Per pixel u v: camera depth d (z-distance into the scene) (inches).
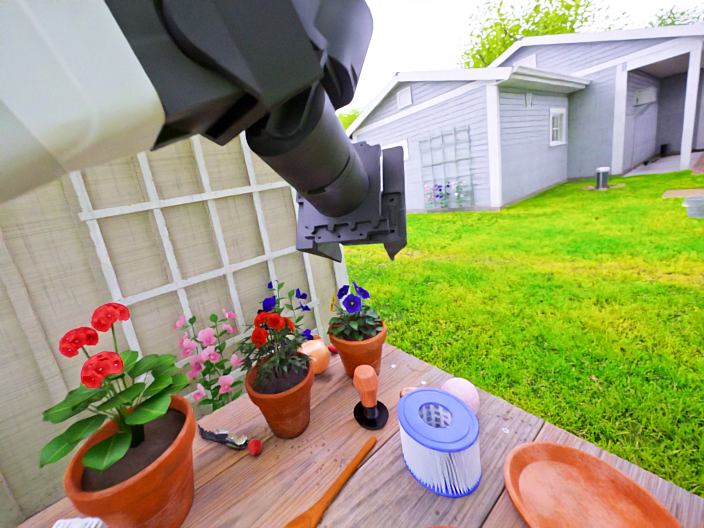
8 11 3.19
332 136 6.31
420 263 131.27
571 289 83.26
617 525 11.58
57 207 39.62
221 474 17.18
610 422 43.16
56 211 39.59
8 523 38.66
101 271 42.44
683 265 83.70
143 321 46.71
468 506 13.32
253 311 57.86
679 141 360.61
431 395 16.46
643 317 64.73
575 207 177.17
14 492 39.29
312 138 5.85
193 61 4.36
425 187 251.89
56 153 3.78
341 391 22.19
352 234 9.24
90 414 43.56
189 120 5.46
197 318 51.62
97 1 3.53
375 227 8.75
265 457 17.77
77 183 39.30
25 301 37.97
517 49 306.54
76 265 41.27
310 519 13.61
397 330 79.18
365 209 9.03
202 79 4.35
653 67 281.71
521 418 17.19
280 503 14.96
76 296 41.53
